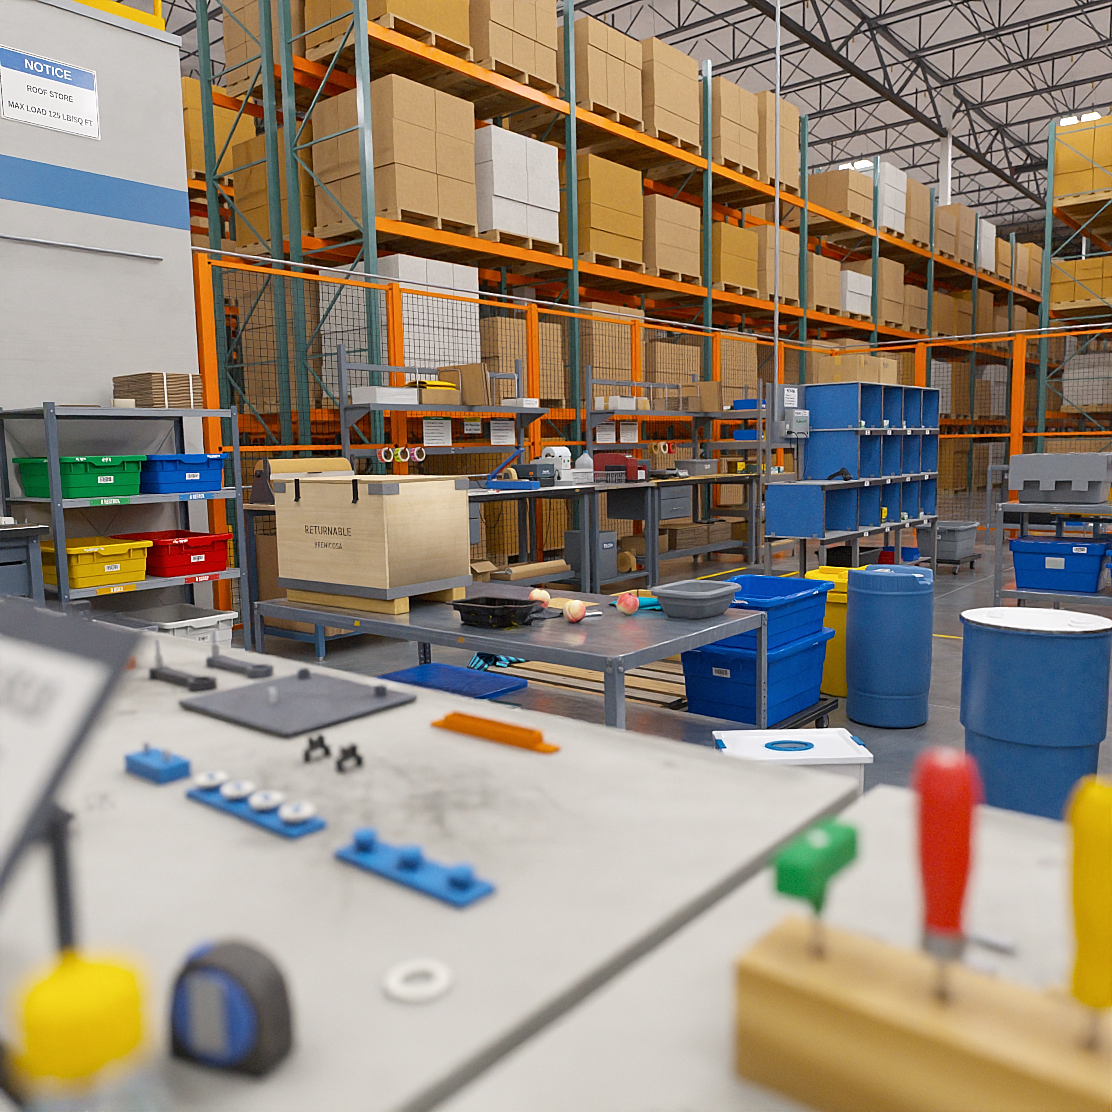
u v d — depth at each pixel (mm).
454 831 902
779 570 9074
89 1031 246
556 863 829
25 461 4830
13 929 732
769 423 6707
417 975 657
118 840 897
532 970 660
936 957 487
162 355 5587
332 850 865
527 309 8005
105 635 445
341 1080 549
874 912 732
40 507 5117
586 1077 547
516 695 3965
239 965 554
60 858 427
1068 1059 446
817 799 964
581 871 812
